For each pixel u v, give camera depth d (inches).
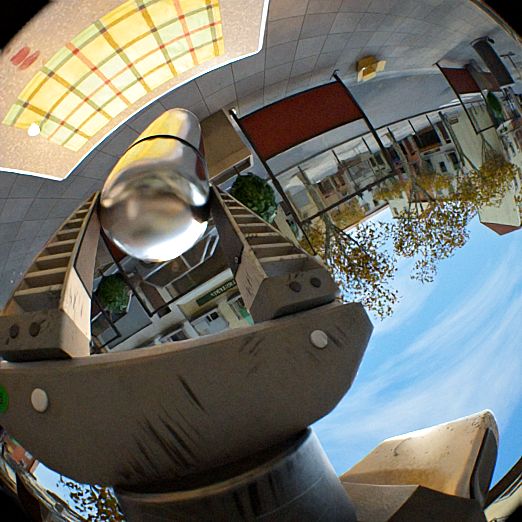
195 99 51.25
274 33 33.55
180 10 6.17
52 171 13.10
